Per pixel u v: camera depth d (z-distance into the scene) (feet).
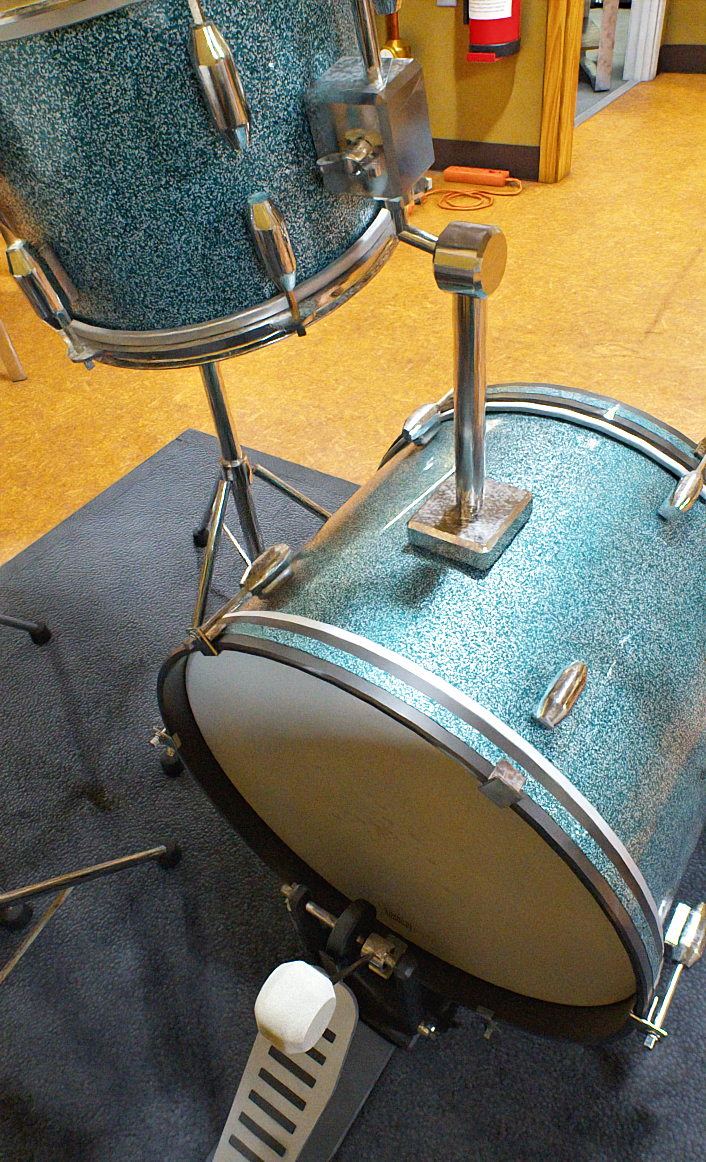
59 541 4.656
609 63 10.307
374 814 2.192
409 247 7.384
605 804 1.674
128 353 1.602
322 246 1.551
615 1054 2.484
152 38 1.182
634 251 6.827
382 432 5.187
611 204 7.656
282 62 1.300
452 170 8.509
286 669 1.930
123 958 2.852
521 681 1.703
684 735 1.892
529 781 1.553
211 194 1.375
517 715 1.657
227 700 2.283
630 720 1.780
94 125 1.262
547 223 7.472
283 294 1.549
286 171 1.411
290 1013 1.763
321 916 2.329
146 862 3.116
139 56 1.194
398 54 8.007
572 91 7.798
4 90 1.239
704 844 2.945
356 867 2.561
